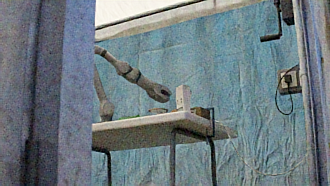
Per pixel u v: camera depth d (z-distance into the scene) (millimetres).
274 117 2680
